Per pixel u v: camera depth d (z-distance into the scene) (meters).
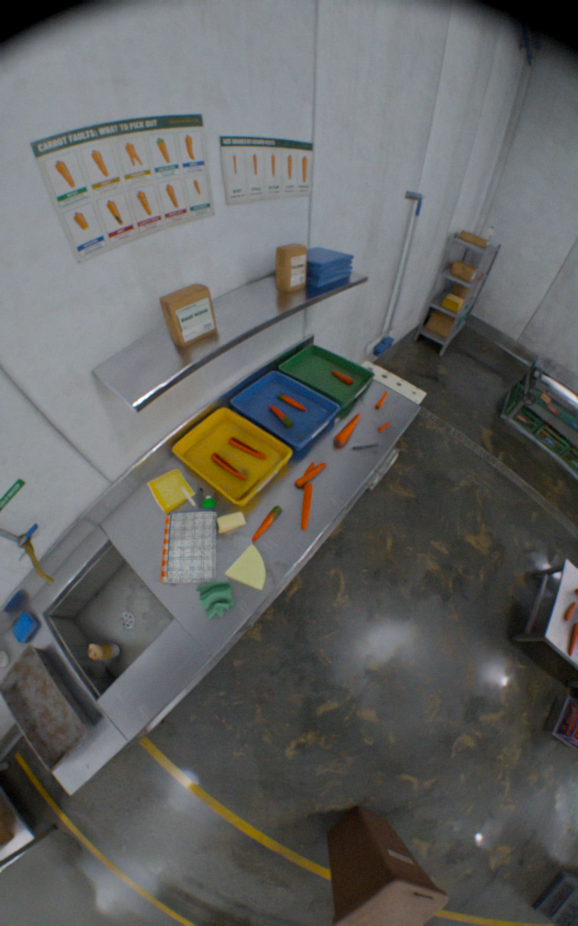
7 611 0.695
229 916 0.562
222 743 1.246
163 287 0.586
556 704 1.146
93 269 0.413
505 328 2.821
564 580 1.268
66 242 0.321
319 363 1.311
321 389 1.140
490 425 2.310
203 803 1.046
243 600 0.821
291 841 0.925
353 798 1.065
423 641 1.501
